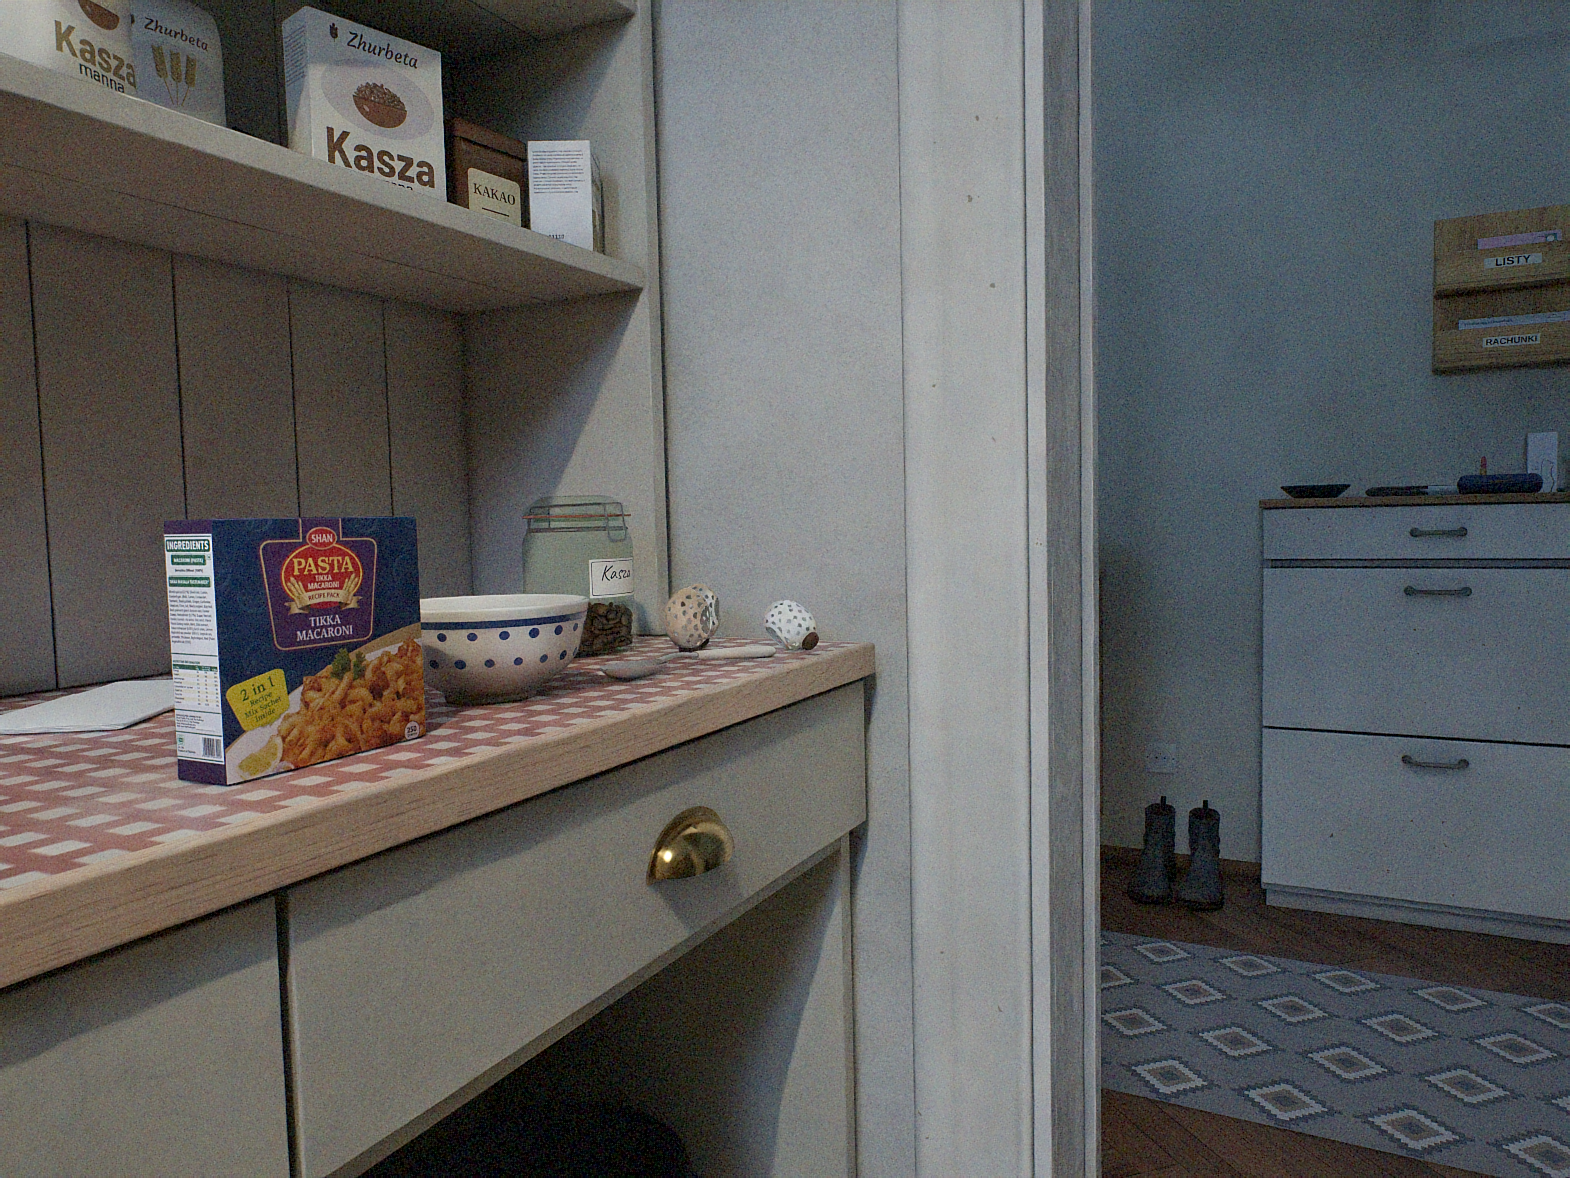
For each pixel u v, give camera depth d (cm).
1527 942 239.3
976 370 100.9
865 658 103.8
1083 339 109.6
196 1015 44.6
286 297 103.9
